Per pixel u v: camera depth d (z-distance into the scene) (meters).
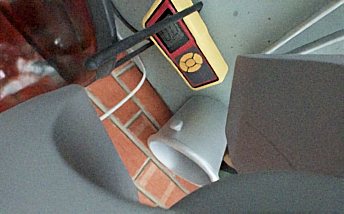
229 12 0.179
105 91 0.305
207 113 0.261
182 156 0.333
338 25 0.139
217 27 0.198
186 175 0.307
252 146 0.070
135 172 0.332
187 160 0.328
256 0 0.158
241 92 0.072
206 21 0.201
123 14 0.271
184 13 0.158
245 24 0.179
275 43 0.161
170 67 0.299
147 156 0.358
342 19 0.135
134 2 0.241
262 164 0.066
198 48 0.196
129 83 0.344
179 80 0.311
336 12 0.134
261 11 0.162
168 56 0.233
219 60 0.212
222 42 0.208
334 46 0.150
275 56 0.053
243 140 0.076
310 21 0.131
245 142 0.074
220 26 0.195
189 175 0.305
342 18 0.135
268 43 0.179
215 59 0.205
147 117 0.369
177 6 0.168
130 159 0.327
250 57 0.060
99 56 0.094
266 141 0.060
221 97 0.279
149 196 0.354
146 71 0.352
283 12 0.153
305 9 0.143
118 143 0.312
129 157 0.326
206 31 0.198
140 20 0.259
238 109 0.077
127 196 0.059
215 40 0.212
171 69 0.301
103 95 0.301
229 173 0.409
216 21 0.194
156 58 0.303
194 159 0.201
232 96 0.088
